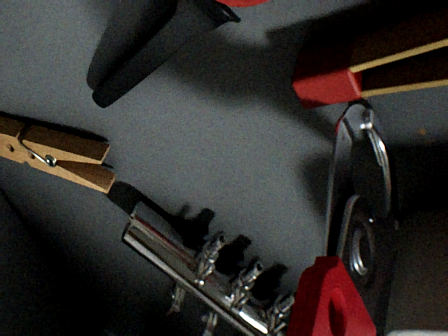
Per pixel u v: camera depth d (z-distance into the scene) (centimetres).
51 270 41.8
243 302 30.3
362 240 20.8
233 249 32.3
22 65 32.1
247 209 30.1
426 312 21.8
